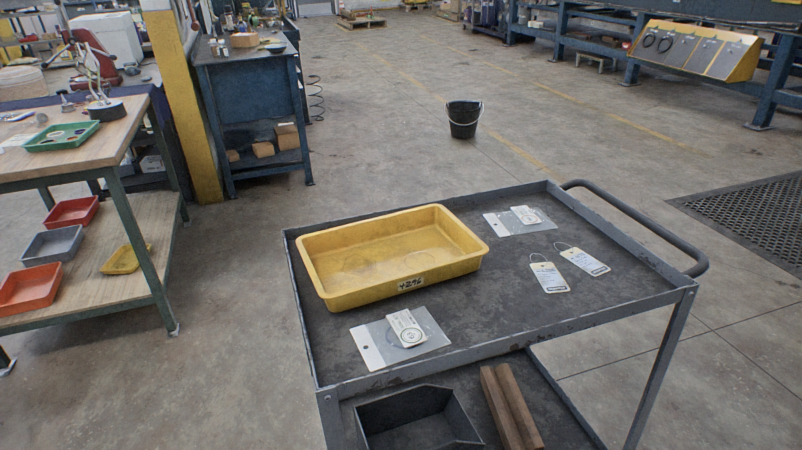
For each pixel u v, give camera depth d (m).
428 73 6.076
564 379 1.783
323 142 4.080
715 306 2.088
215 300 2.285
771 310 2.048
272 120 4.028
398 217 1.089
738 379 1.741
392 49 7.596
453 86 5.474
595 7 11.118
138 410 1.745
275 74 2.979
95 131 1.871
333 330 0.846
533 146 3.791
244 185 3.400
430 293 0.923
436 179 3.341
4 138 1.856
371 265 1.005
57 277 2.034
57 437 1.656
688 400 1.674
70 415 1.736
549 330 0.794
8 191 1.602
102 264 2.173
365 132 4.250
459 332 0.827
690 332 1.960
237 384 1.833
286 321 2.134
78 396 1.812
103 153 1.650
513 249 1.040
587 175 3.291
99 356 1.993
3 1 7.203
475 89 5.322
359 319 0.868
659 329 1.984
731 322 1.997
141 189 3.025
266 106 3.061
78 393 1.824
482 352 0.768
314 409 1.718
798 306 2.061
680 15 4.427
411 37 8.506
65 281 2.069
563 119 4.322
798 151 3.496
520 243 1.059
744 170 3.255
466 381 1.497
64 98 2.172
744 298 2.124
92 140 1.777
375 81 5.839
